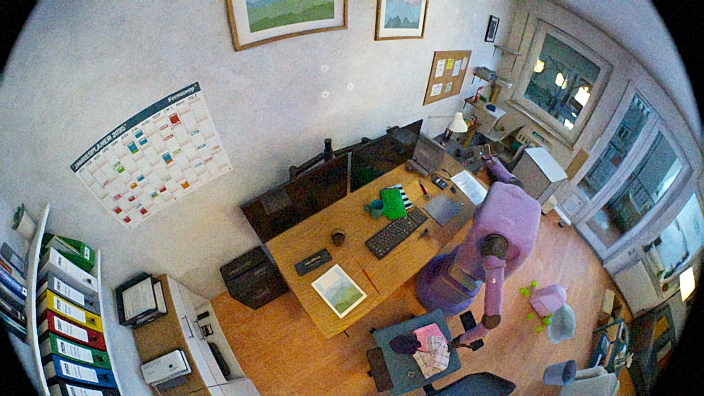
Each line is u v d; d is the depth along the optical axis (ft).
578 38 3.269
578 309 4.536
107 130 1.568
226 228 4.095
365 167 3.934
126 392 1.327
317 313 3.330
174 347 2.628
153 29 1.302
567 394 2.166
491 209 3.054
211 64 2.083
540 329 4.368
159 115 2.016
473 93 6.965
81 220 1.711
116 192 2.063
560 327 4.289
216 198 3.488
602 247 5.469
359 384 4.244
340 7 2.451
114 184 1.986
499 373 3.958
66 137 1.092
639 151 2.811
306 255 3.985
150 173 2.361
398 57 3.823
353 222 4.441
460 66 5.209
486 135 7.809
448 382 4.082
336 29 2.673
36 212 0.883
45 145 0.819
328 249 4.070
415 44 3.798
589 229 6.106
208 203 3.432
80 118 1.171
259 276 4.483
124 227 2.426
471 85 6.456
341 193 4.018
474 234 3.130
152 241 2.991
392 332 3.844
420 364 3.357
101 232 2.097
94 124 1.378
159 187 2.587
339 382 4.279
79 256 1.598
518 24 5.157
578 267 5.623
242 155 3.308
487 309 2.435
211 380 2.610
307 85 3.185
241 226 4.348
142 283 2.995
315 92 3.367
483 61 5.863
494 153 3.373
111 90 1.353
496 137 7.784
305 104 3.417
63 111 0.908
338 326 3.201
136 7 0.965
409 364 3.406
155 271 3.386
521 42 5.520
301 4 2.145
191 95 2.166
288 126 3.512
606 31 1.884
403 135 4.001
